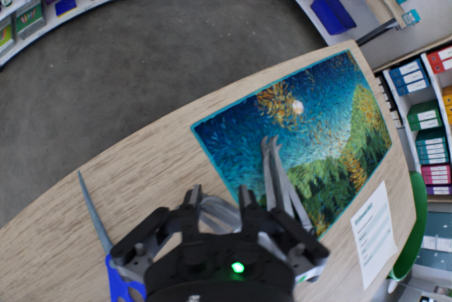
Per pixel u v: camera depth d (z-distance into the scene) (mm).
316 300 261
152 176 201
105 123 1009
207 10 1287
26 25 635
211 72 1252
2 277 113
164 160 206
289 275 88
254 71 1365
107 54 1028
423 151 1214
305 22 1643
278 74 267
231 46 1323
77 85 956
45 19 742
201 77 1226
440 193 1152
